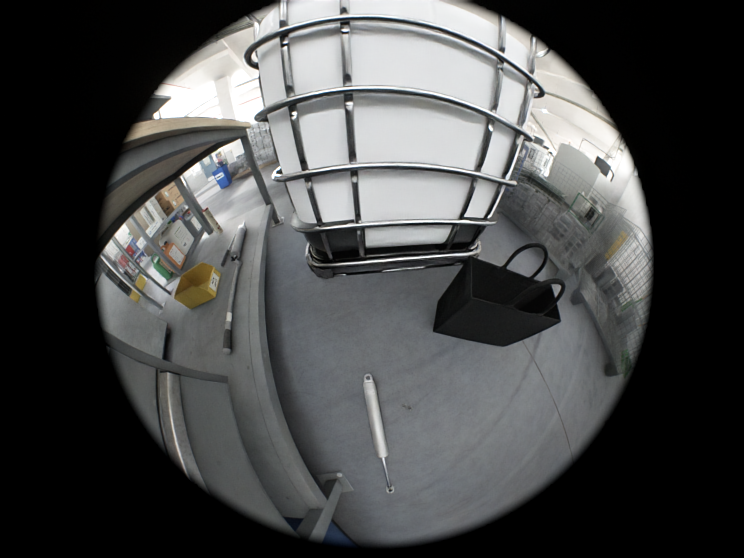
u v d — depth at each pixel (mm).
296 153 325
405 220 530
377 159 374
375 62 152
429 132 309
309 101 217
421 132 310
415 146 345
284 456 165
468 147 333
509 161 331
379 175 415
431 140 328
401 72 175
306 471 156
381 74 181
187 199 518
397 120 285
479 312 368
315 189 426
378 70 171
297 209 503
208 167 5126
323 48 104
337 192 446
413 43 100
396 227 587
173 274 645
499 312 334
